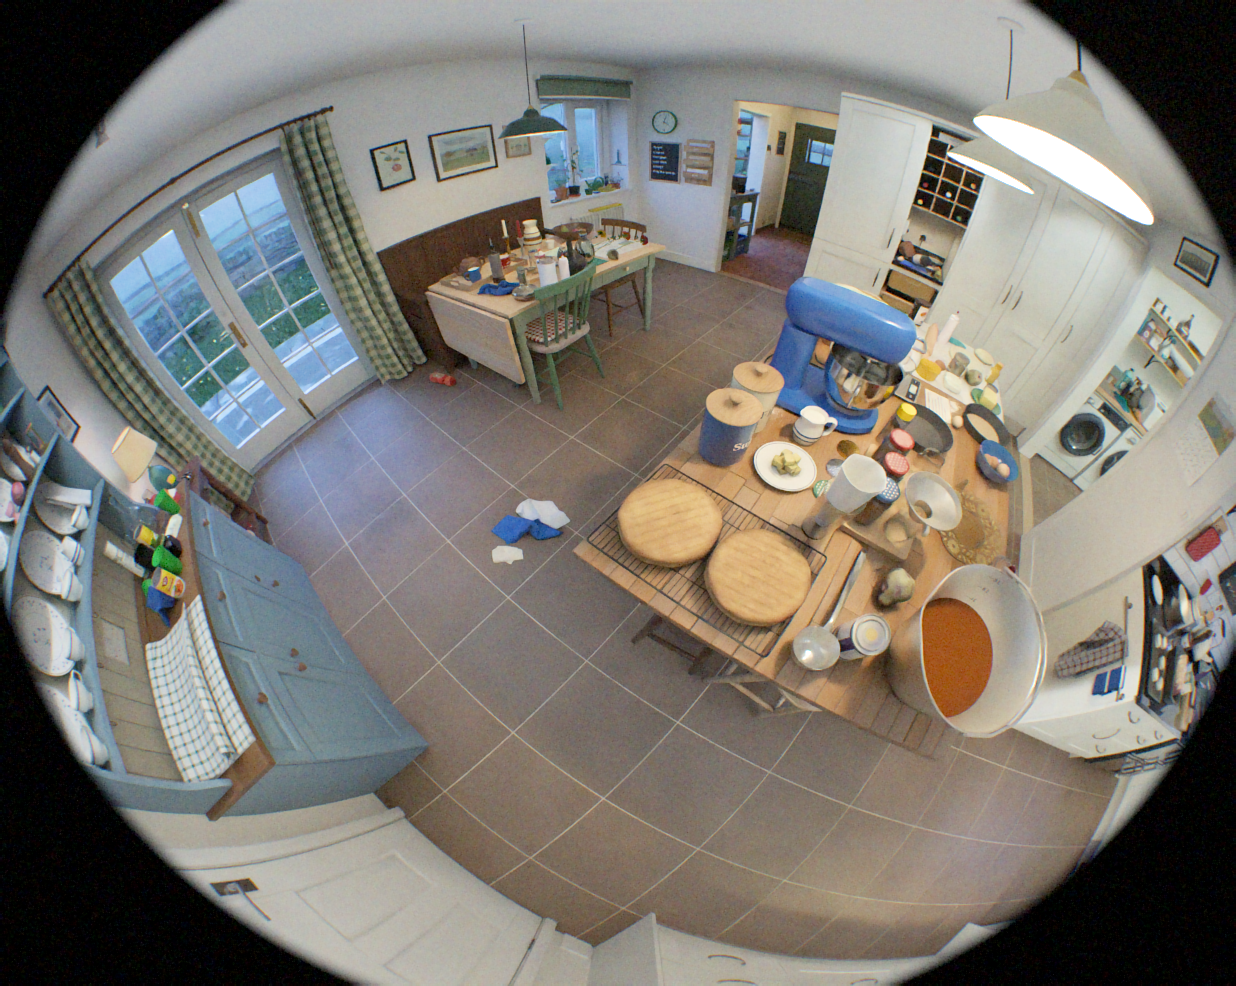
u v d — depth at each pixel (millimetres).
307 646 959
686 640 816
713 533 659
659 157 2863
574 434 2099
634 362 2525
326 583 1474
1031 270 1254
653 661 1319
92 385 531
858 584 623
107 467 580
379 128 1268
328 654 1050
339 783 603
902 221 1716
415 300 1980
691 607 602
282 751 416
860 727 454
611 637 1388
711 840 794
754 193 3295
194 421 1288
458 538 1677
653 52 1496
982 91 529
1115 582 604
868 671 509
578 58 1624
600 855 761
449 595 1489
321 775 516
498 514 1766
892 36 449
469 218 2203
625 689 1246
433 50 891
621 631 1404
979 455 765
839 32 605
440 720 1118
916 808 704
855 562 642
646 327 2757
